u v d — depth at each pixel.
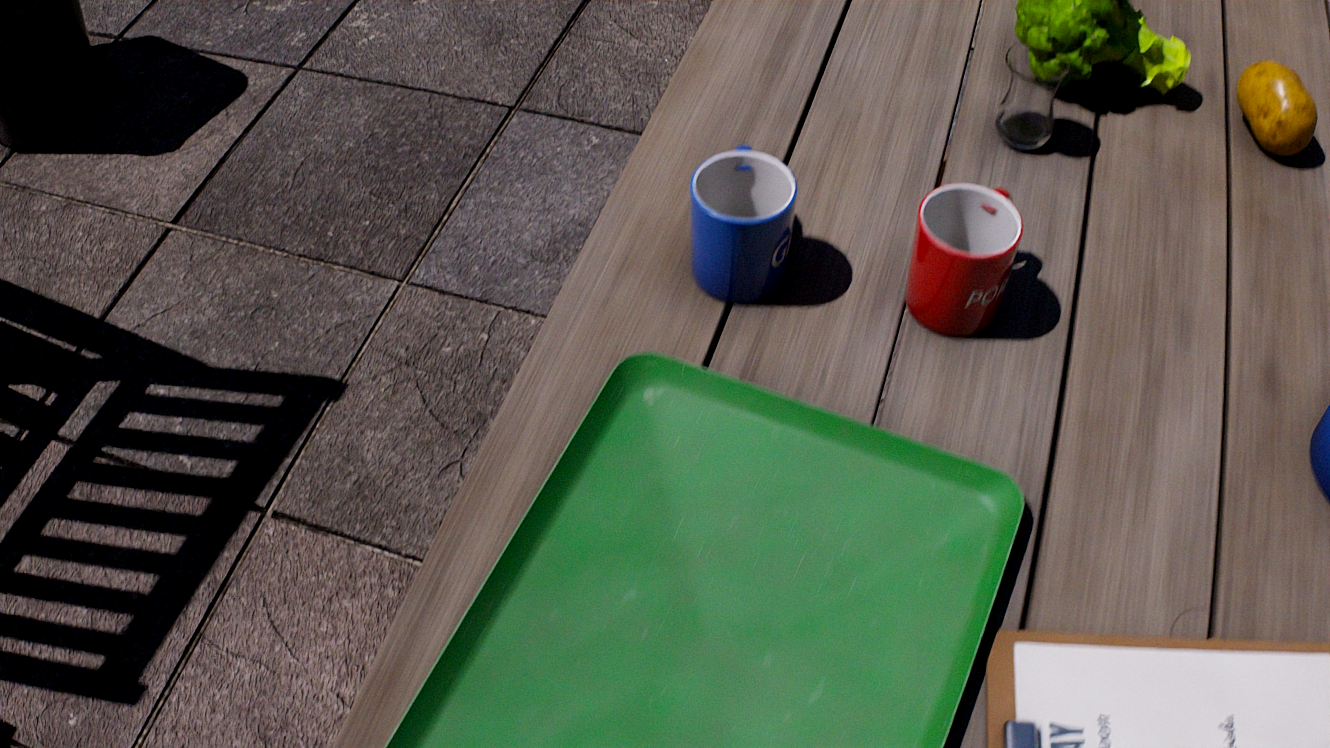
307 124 2.325
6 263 2.096
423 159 2.257
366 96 2.377
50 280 2.068
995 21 1.263
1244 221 1.079
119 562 1.712
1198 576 0.845
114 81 2.429
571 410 0.938
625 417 0.930
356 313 2.020
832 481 0.895
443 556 0.856
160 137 2.309
